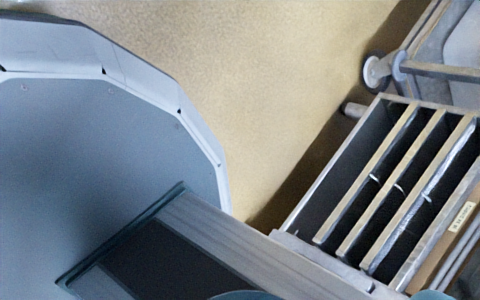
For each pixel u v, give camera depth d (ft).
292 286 1.996
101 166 2.412
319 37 4.042
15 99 2.078
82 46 2.262
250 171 4.047
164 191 2.701
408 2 4.696
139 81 2.432
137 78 2.438
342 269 3.347
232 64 3.546
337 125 4.621
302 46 3.947
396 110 4.158
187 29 3.224
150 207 2.664
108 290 2.373
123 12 2.929
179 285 2.233
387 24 4.595
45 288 2.473
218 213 2.499
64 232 2.420
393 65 3.977
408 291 3.236
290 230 3.983
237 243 2.296
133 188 2.569
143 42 3.063
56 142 2.239
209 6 3.274
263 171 4.153
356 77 4.557
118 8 2.904
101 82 2.271
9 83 2.045
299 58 3.970
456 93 4.638
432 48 4.197
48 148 2.227
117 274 2.431
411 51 4.042
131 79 2.374
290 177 4.426
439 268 3.396
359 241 3.534
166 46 3.168
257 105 3.838
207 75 3.438
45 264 2.423
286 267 2.081
